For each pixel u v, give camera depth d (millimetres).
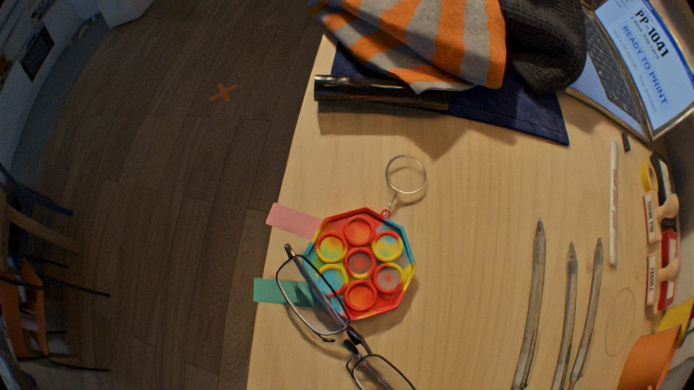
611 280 166
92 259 1003
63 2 1222
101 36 1669
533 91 226
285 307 166
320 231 173
